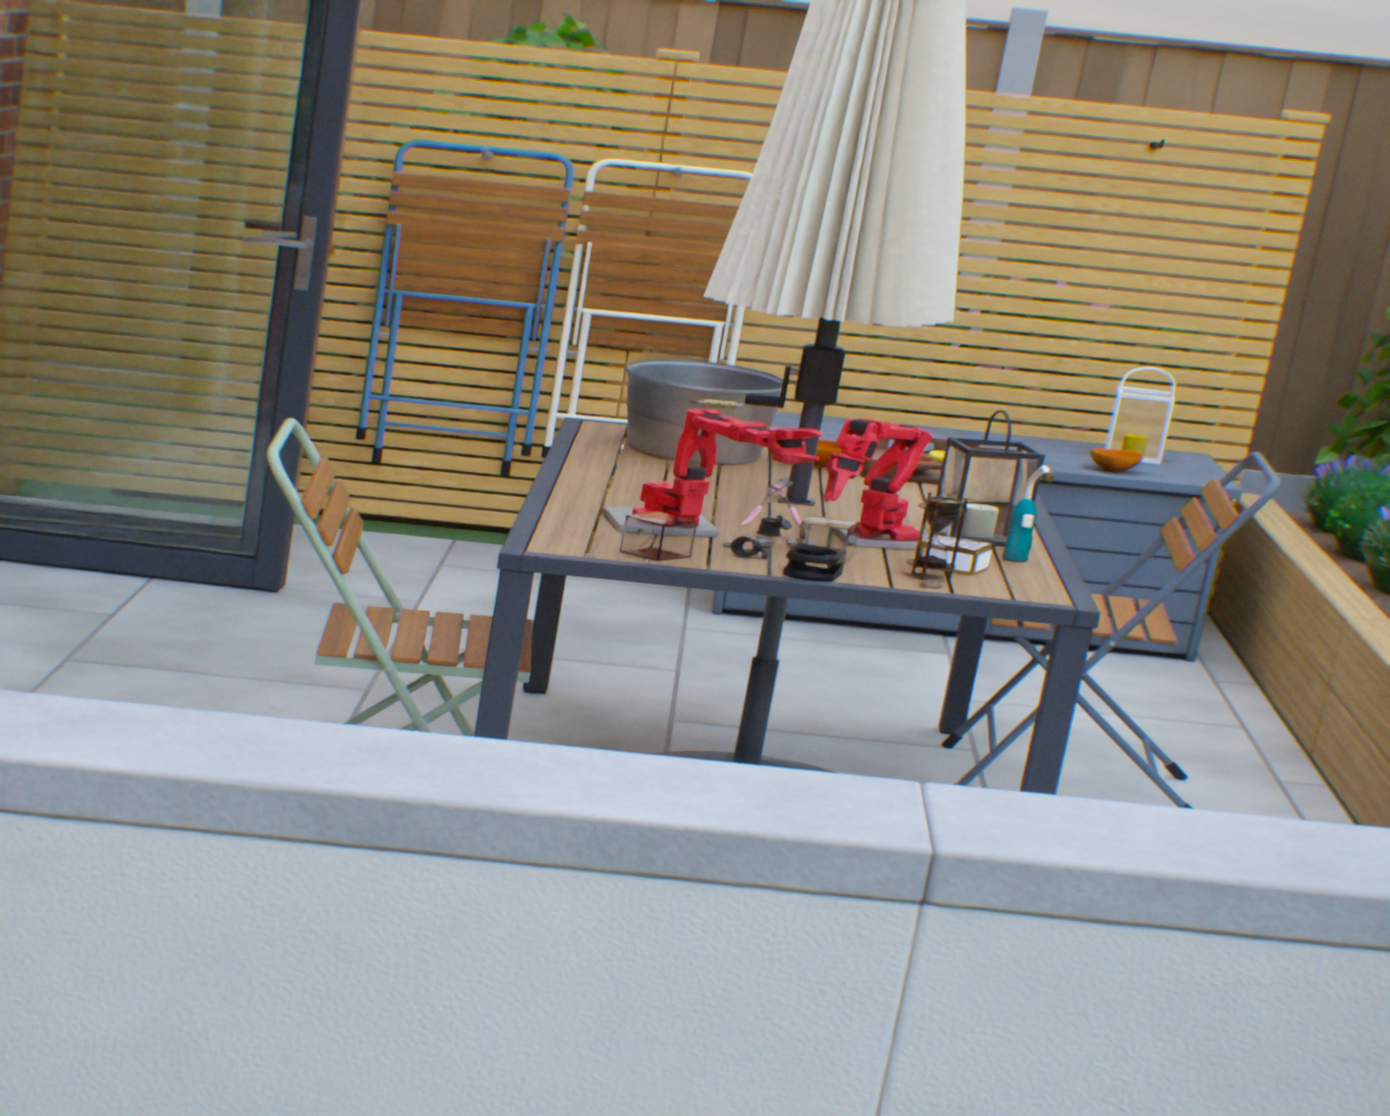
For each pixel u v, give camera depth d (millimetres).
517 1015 1358
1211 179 7321
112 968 1358
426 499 7649
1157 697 6659
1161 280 7403
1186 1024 1346
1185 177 7322
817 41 4964
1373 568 6639
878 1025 1352
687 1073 1363
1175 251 7380
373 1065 1368
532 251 7454
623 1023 1357
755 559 4704
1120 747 5609
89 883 1345
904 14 4919
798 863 1326
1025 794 1430
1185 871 1326
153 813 1331
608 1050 1361
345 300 7497
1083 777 5892
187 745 1372
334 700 5920
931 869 1326
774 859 1326
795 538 4919
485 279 7404
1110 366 7474
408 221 7347
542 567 4561
